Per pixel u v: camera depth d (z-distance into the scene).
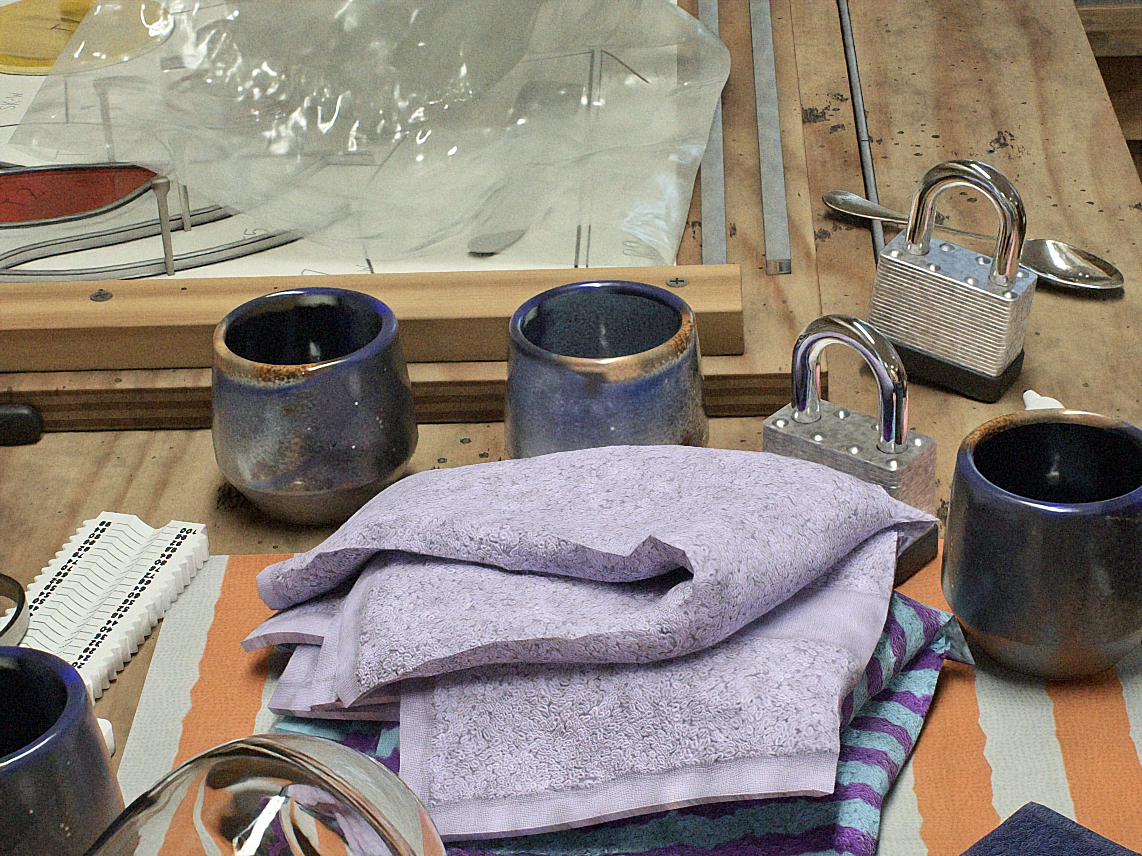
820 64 1.251
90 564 0.870
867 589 0.764
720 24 1.250
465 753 0.745
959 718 0.789
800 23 1.299
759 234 1.046
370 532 0.787
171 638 0.846
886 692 0.783
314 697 0.782
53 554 0.896
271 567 0.824
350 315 0.913
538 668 0.743
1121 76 1.918
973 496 0.778
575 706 0.734
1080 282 1.036
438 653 0.745
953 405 0.957
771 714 0.710
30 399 0.964
